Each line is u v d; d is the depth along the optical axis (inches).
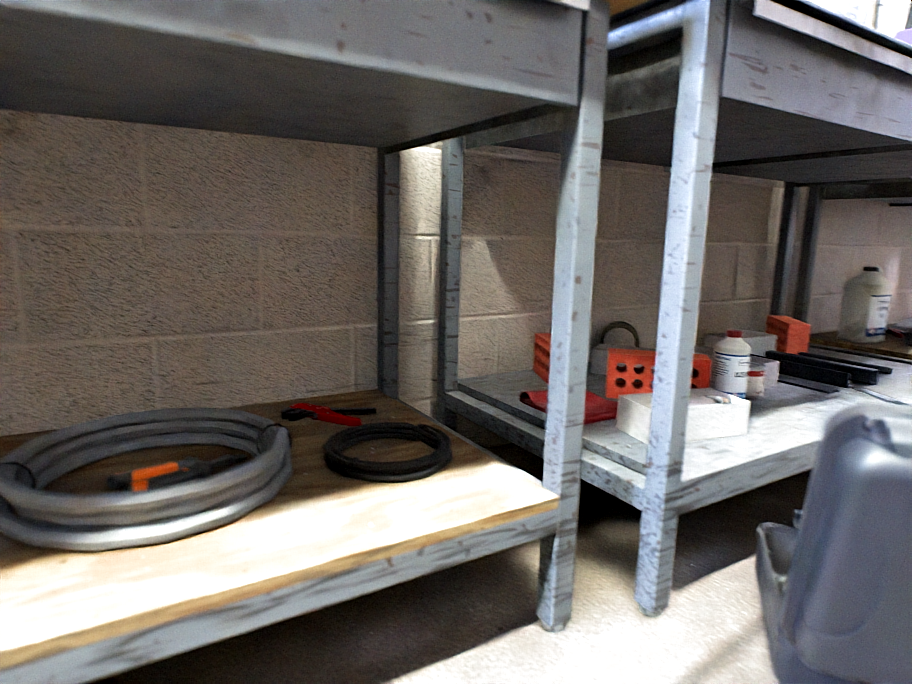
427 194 53.92
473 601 36.25
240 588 23.08
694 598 37.06
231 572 23.87
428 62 23.61
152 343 43.96
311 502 30.22
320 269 49.79
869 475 20.41
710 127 30.28
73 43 21.11
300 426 41.88
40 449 31.65
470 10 24.21
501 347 61.34
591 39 27.75
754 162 56.14
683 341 31.97
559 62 26.99
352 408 44.55
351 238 50.79
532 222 60.79
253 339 47.81
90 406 42.44
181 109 32.62
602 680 30.00
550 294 63.68
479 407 49.97
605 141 47.70
